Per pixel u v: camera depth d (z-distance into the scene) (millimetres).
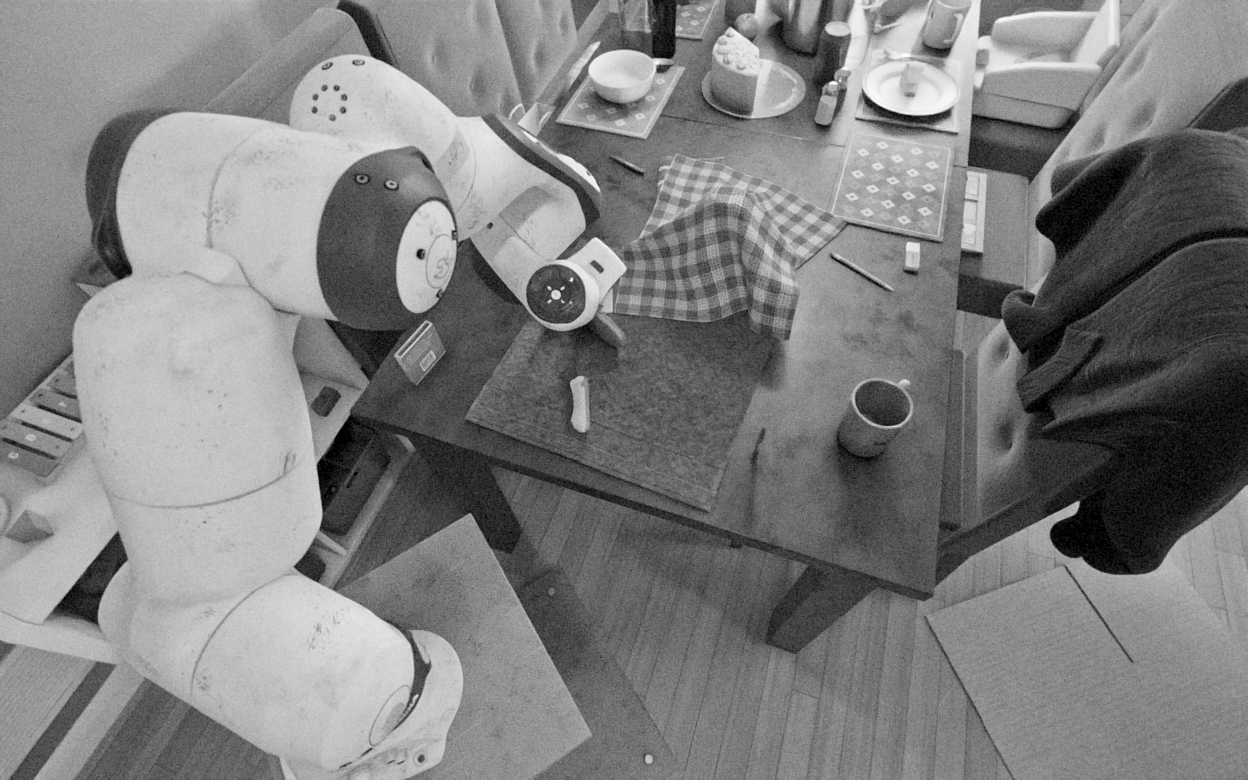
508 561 1587
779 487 870
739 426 921
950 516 1127
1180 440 693
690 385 965
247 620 430
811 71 1430
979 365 1257
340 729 405
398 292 342
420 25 1300
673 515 858
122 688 1418
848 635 1457
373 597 817
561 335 1029
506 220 710
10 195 988
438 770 707
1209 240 750
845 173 1222
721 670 1427
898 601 1494
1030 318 973
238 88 1038
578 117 1361
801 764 1320
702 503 857
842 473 877
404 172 342
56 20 985
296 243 324
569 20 1923
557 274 683
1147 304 787
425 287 357
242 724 412
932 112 1290
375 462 1646
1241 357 652
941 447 893
